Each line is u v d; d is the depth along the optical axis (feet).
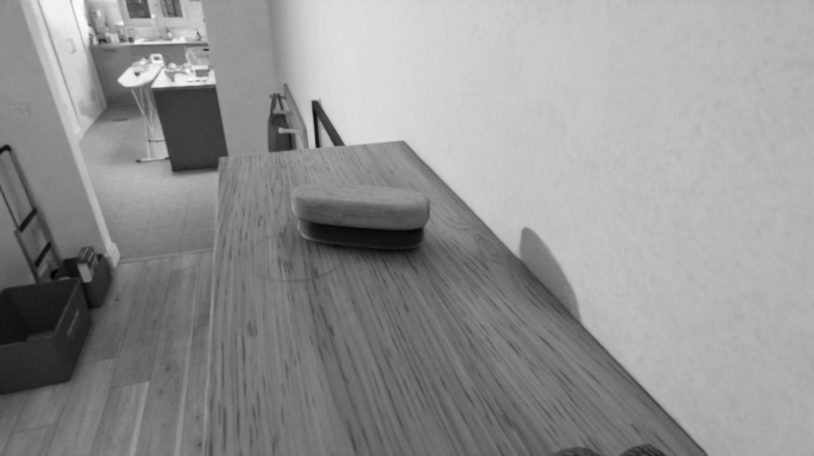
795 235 0.593
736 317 0.686
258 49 10.485
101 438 7.623
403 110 2.062
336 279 1.178
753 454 0.691
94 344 9.479
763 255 0.635
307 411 0.832
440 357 0.949
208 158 17.425
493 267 1.231
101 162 17.956
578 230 1.009
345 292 1.132
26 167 10.210
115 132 21.078
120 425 7.839
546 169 1.091
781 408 0.641
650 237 0.820
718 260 0.701
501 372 0.916
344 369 0.918
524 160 1.176
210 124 16.895
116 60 23.894
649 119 0.786
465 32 1.386
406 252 1.291
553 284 1.130
